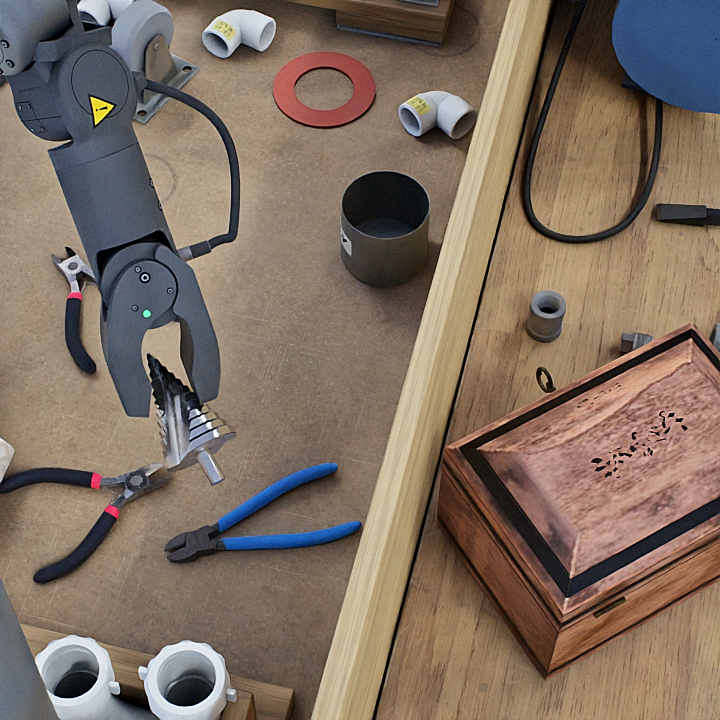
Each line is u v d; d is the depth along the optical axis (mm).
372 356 1369
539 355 1334
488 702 1157
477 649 1181
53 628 1221
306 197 1471
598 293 1372
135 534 1268
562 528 1086
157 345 1374
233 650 1212
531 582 1099
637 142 1472
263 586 1243
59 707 1044
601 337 1345
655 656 1178
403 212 1439
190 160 1497
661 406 1140
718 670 1172
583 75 1522
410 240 1366
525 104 1460
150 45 1486
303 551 1260
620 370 1173
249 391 1347
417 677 1168
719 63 1382
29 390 1347
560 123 1486
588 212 1424
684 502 1103
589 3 1579
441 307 1065
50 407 1337
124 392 1147
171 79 1551
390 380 1355
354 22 1584
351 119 1523
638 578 1096
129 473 1288
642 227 1414
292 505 1284
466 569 1219
